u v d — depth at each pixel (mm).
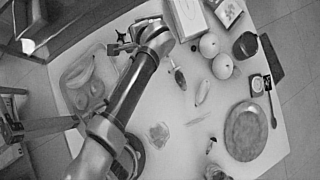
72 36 1562
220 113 746
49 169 1543
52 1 1309
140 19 754
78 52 788
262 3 1474
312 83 1421
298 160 1410
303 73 1431
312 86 1420
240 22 751
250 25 748
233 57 749
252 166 731
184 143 751
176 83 760
